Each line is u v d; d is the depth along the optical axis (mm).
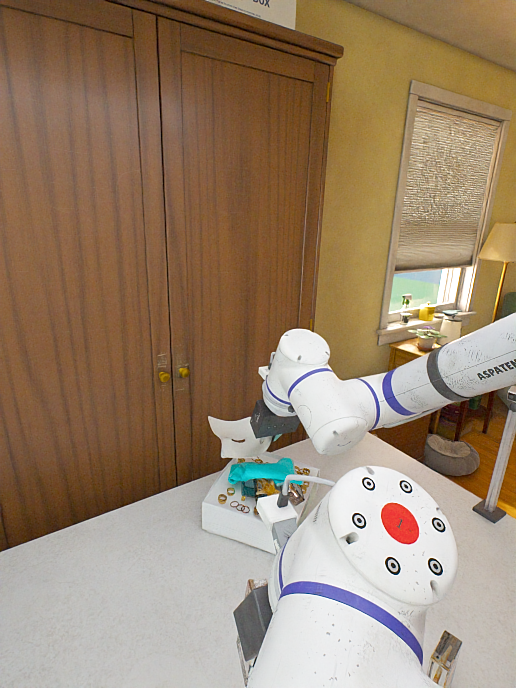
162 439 1219
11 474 1009
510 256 2691
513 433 982
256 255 1227
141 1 870
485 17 1937
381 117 2132
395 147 2249
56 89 841
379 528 278
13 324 918
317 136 1221
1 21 765
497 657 716
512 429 971
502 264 3265
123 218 985
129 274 1031
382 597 251
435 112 2368
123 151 943
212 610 786
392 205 2366
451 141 2535
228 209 1133
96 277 989
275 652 240
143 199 994
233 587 835
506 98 2680
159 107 955
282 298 1329
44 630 740
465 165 2674
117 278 1017
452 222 2766
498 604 814
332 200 2106
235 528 931
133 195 983
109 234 978
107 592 817
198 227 1098
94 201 939
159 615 773
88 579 844
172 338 1142
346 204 2167
